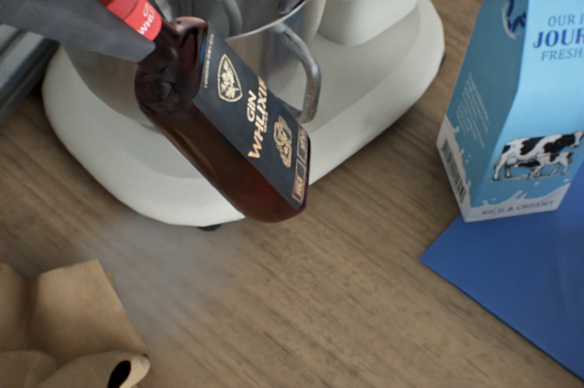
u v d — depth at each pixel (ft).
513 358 2.344
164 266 2.411
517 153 2.315
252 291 2.393
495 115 2.249
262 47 2.079
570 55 2.089
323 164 2.525
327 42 2.719
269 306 2.373
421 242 2.512
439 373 2.307
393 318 2.381
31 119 2.635
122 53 1.332
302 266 2.444
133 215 2.489
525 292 2.440
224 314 2.351
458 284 2.438
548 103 2.171
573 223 2.571
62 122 2.517
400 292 2.424
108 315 2.285
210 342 2.307
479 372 2.316
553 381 2.317
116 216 2.483
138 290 2.367
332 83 2.635
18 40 2.646
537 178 2.431
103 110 2.522
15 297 2.236
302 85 2.623
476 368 2.322
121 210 2.494
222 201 2.416
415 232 2.528
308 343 2.325
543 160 2.366
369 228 2.524
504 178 2.397
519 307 2.414
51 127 2.625
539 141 2.292
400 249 2.495
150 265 2.411
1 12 1.135
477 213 2.512
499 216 2.550
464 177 2.498
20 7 1.136
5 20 1.146
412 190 2.602
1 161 2.550
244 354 2.296
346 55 2.697
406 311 2.395
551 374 2.327
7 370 2.096
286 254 2.460
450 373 2.309
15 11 1.139
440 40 2.791
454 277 2.449
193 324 2.330
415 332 2.364
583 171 2.673
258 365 2.283
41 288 2.204
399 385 2.282
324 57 2.686
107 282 2.334
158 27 1.389
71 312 2.218
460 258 2.482
